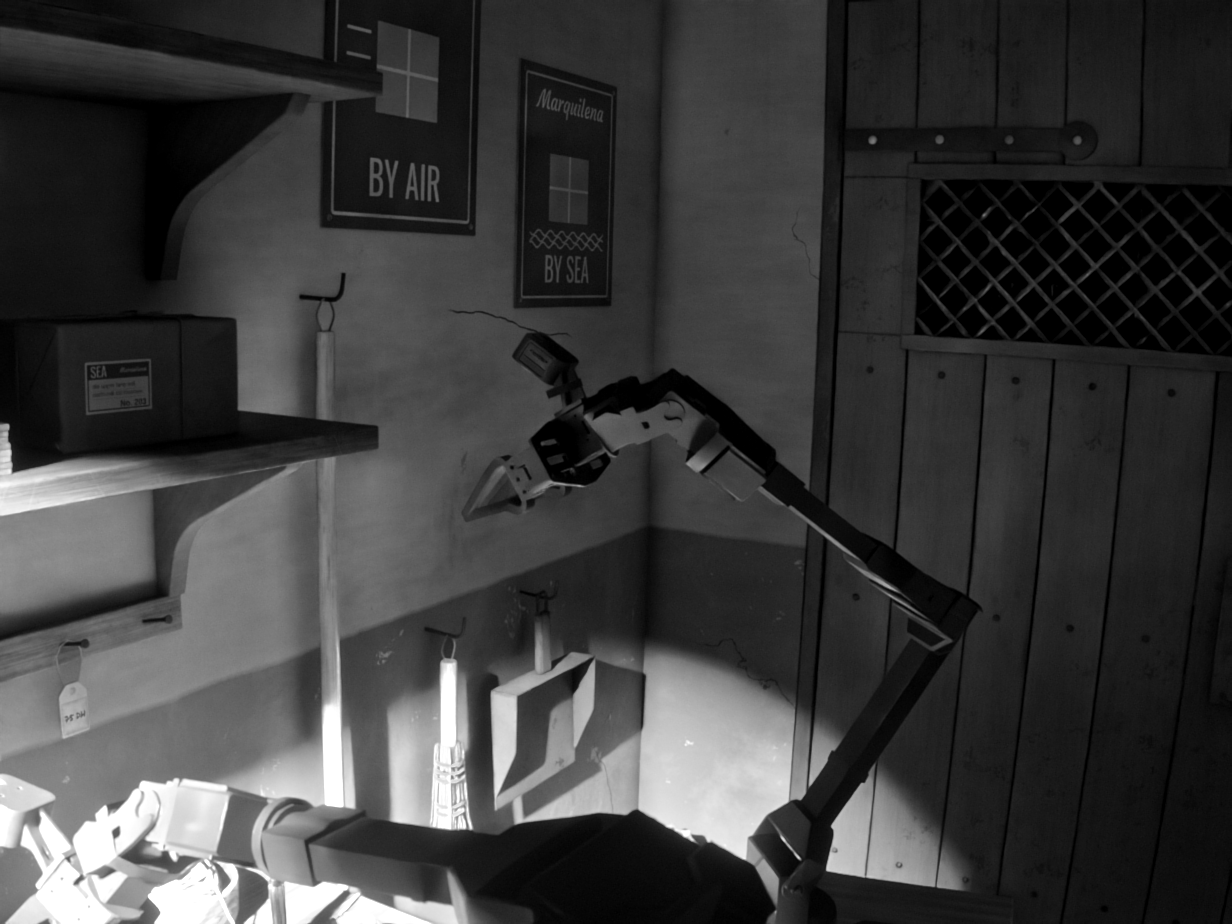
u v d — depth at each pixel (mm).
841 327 1901
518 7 1608
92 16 741
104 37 752
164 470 843
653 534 2114
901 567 1044
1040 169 1708
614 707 2069
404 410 1483
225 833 572
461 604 1632
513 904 456
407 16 1400
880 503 1903
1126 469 1702
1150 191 2506
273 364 1274
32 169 980
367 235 1388
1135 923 1757
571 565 1889
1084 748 1775
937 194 2790
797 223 1913
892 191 1832
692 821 2142
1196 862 1700
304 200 1289
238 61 862
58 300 1022
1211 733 1673
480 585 1668
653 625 2136
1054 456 1754
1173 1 1583
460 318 1568
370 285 1402
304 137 1277
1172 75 1599
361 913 1053
